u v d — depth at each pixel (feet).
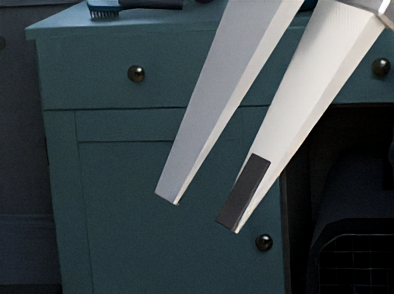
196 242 6.124
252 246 6.036
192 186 6.028
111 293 6.333
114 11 6.053
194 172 1.215
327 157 7.337
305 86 1.336
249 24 1.206
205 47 5.754
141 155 6.036
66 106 6.019
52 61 5.957
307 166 7.223
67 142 6.081
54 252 8.036
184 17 5.931
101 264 6.290
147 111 5.927
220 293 6.187
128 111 5.950
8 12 7.610
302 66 1.350
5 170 7.981
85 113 6.006
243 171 1.340
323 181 7.393
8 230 8.061
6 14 7.618
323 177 7.385
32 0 7.485
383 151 7.077
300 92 1.338
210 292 6.198
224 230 6.067
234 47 1.211
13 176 7.982
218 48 1.226
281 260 6.025
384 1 1.307
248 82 1.208
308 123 1.327
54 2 7.456
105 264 6.284
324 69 1.328
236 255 6.097
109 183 6.127
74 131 6.052
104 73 5.915
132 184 6.100
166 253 6.183
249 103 5.796
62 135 6.074
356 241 7.431
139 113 5.940
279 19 1.195
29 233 8.032
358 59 1.338
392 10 1.320
